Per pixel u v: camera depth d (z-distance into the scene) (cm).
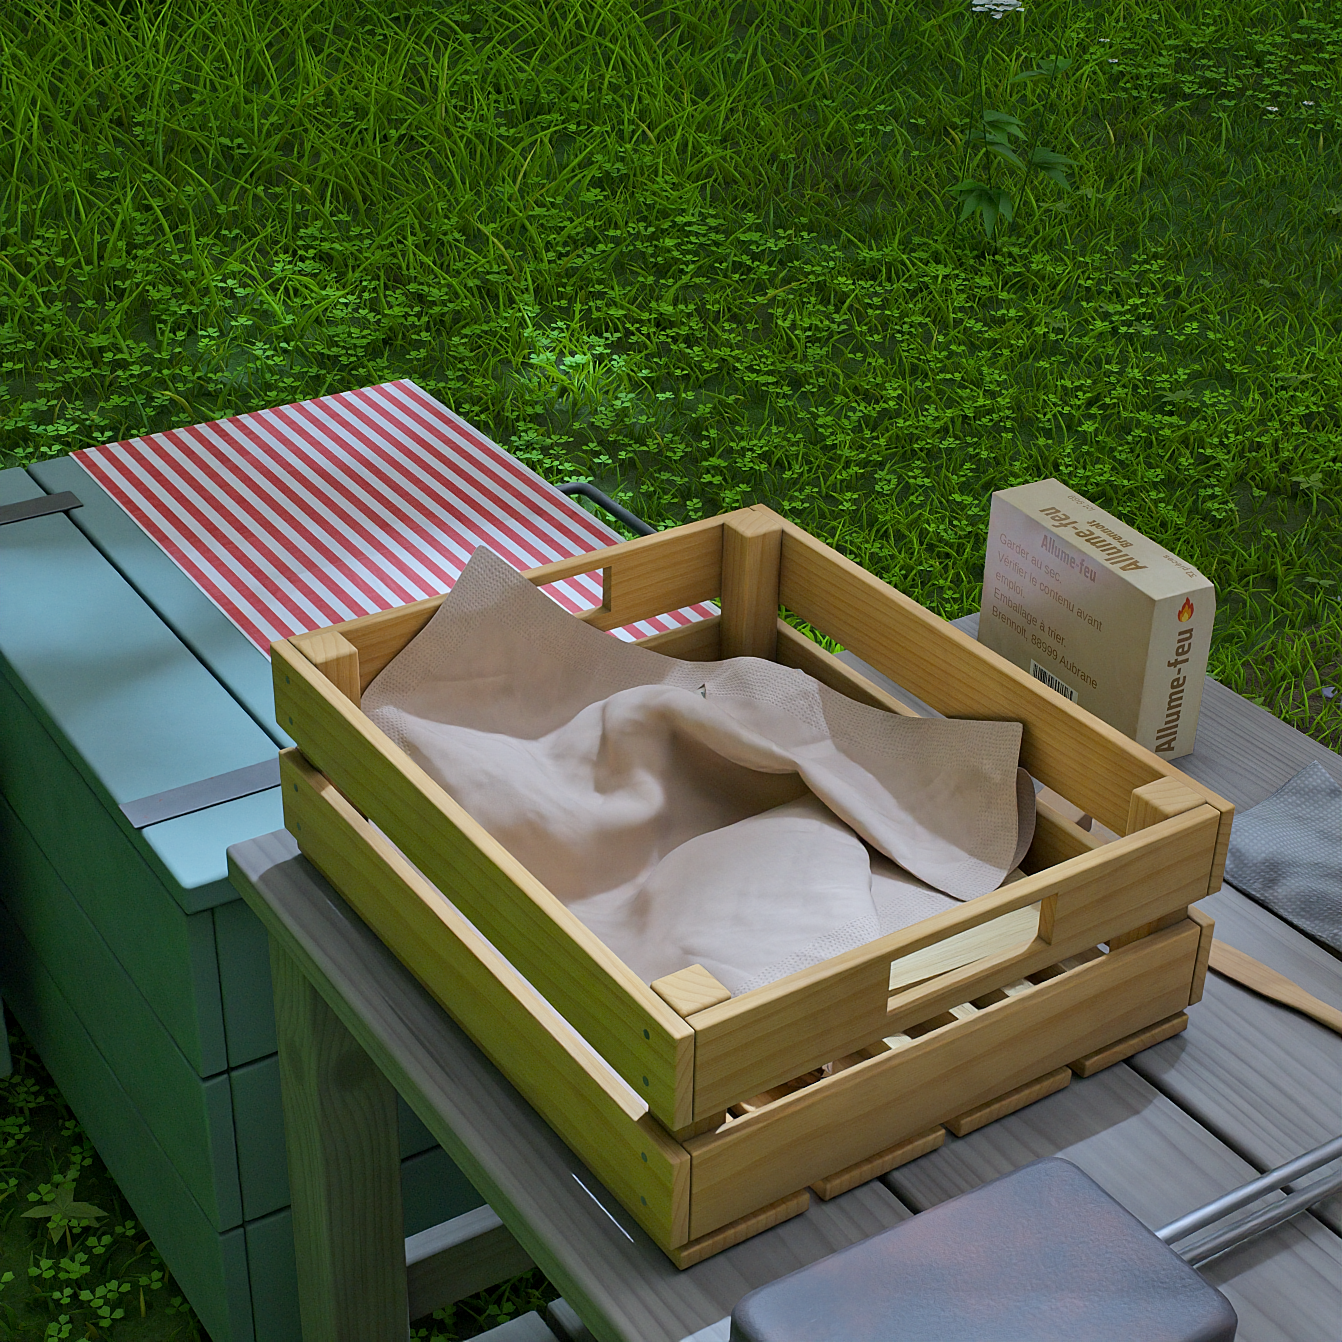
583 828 111.5
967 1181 97.4
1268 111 412.1
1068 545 126.3
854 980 90.1
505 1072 102.1
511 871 94.7
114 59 408.3
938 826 112.4
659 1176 89.9
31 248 315.1
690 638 126.0
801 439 278.6
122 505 166.3
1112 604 123.9
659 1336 89.5
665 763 115.9
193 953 129.0
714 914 105.4
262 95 386.5
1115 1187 97.3
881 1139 95.8
